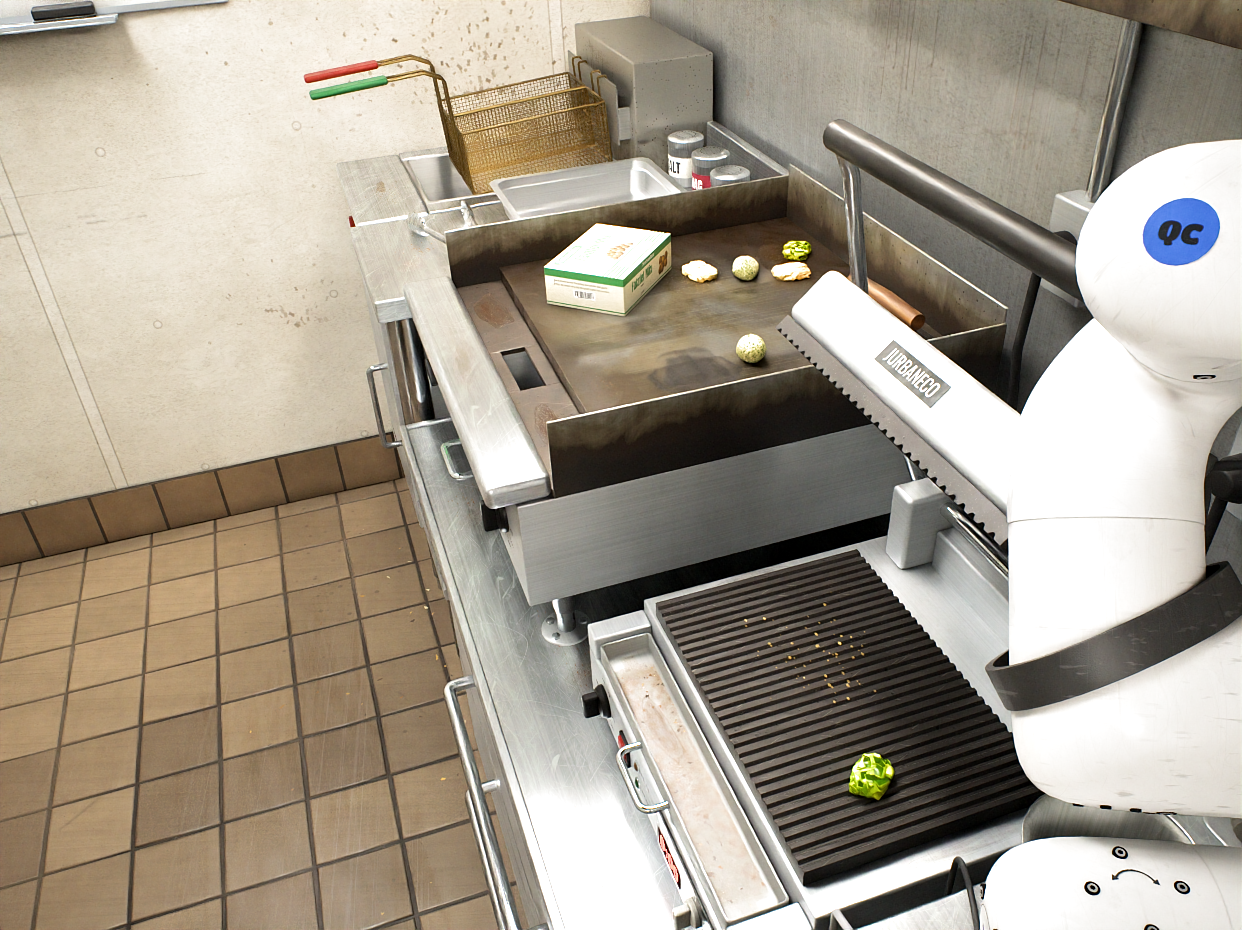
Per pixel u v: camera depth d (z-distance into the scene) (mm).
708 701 1065
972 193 796
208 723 2155
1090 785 449
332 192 2391
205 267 2388
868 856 917
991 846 932
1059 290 1226
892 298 1376
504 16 2310
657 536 1293
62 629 2410
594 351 1438
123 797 2008
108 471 2574
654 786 1060
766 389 1225
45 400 2430
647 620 1214
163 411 2538
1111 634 441
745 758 1004
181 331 2448
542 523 1222
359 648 2318
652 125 2084
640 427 1194
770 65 1885
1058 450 472
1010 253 748
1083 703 447
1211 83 1010
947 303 1404
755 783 975
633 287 1527
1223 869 447
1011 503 495
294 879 1845
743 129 2054
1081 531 457
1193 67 1026
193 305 2425
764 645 1124
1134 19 892
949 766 982
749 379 1209
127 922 1791
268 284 2456
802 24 1741
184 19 2111
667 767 1073
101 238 2281
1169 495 452
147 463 2597
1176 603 443
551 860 1104
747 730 1029
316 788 2006
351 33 2227
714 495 1287
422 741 2091
